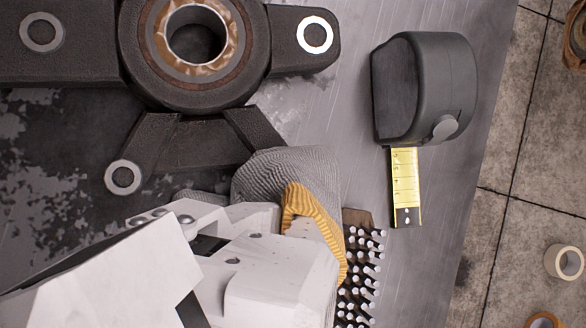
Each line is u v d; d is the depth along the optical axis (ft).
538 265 4.724
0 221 0.976
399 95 1.017
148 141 0.941
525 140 4.721
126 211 1.032
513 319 4.644
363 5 1.175
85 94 1.018
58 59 0.888
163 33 0.917
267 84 1.112
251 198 0.767
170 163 0.966
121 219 1.030
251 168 0.783
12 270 0.979
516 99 4.707
